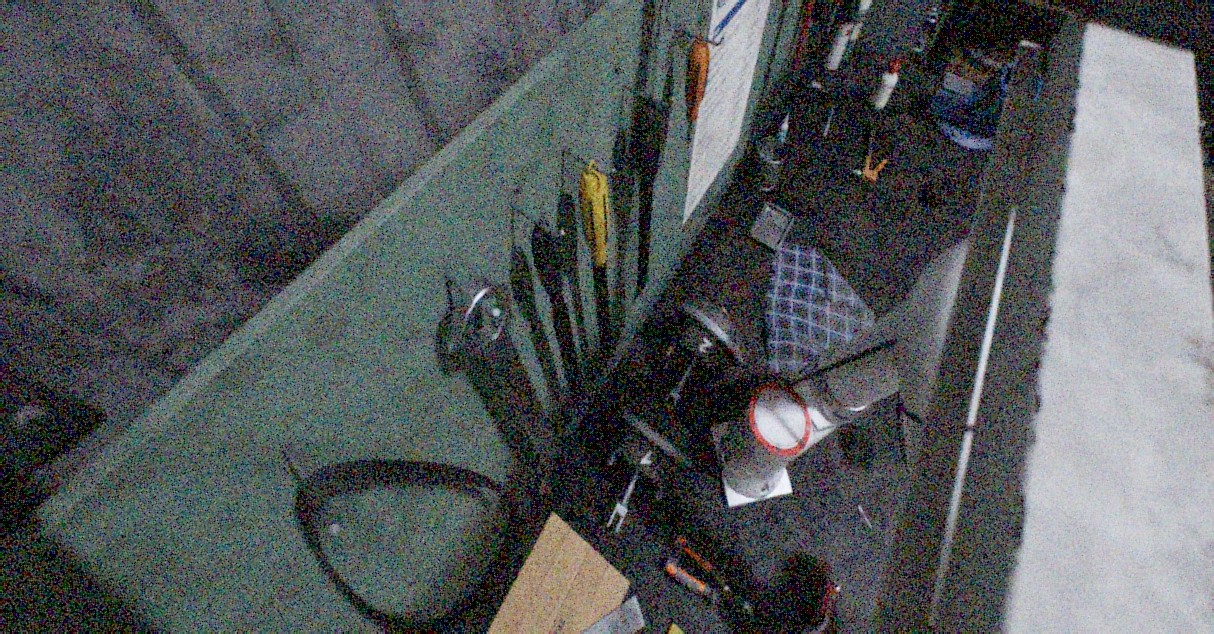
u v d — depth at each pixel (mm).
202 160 238
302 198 285
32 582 212
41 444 220
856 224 1242
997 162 276
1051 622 128
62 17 180
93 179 201
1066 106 250
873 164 1357
